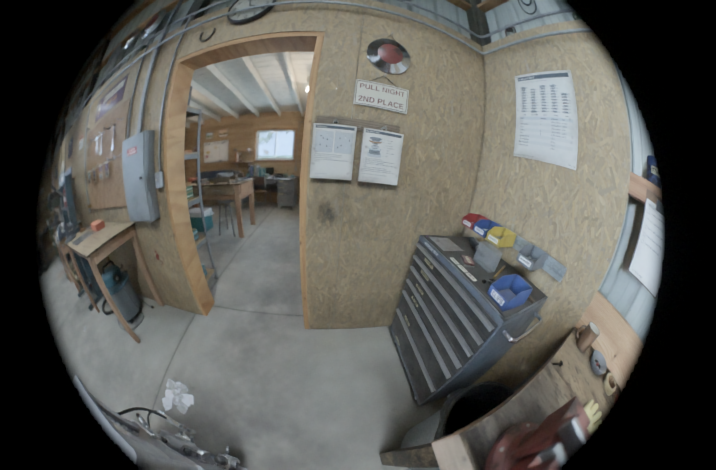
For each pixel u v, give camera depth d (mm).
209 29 394
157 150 663
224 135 3815
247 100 2936
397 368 1094
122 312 621
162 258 955
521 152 644
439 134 908
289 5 450
